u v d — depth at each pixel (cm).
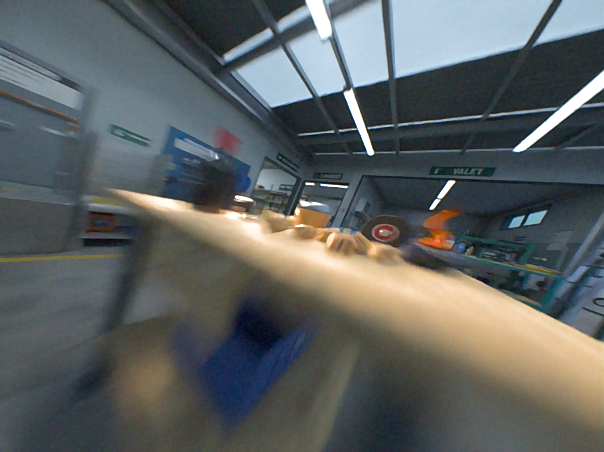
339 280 10.2
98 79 146.4
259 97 257.9
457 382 6.7
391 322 8.1
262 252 13.3
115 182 176.5
